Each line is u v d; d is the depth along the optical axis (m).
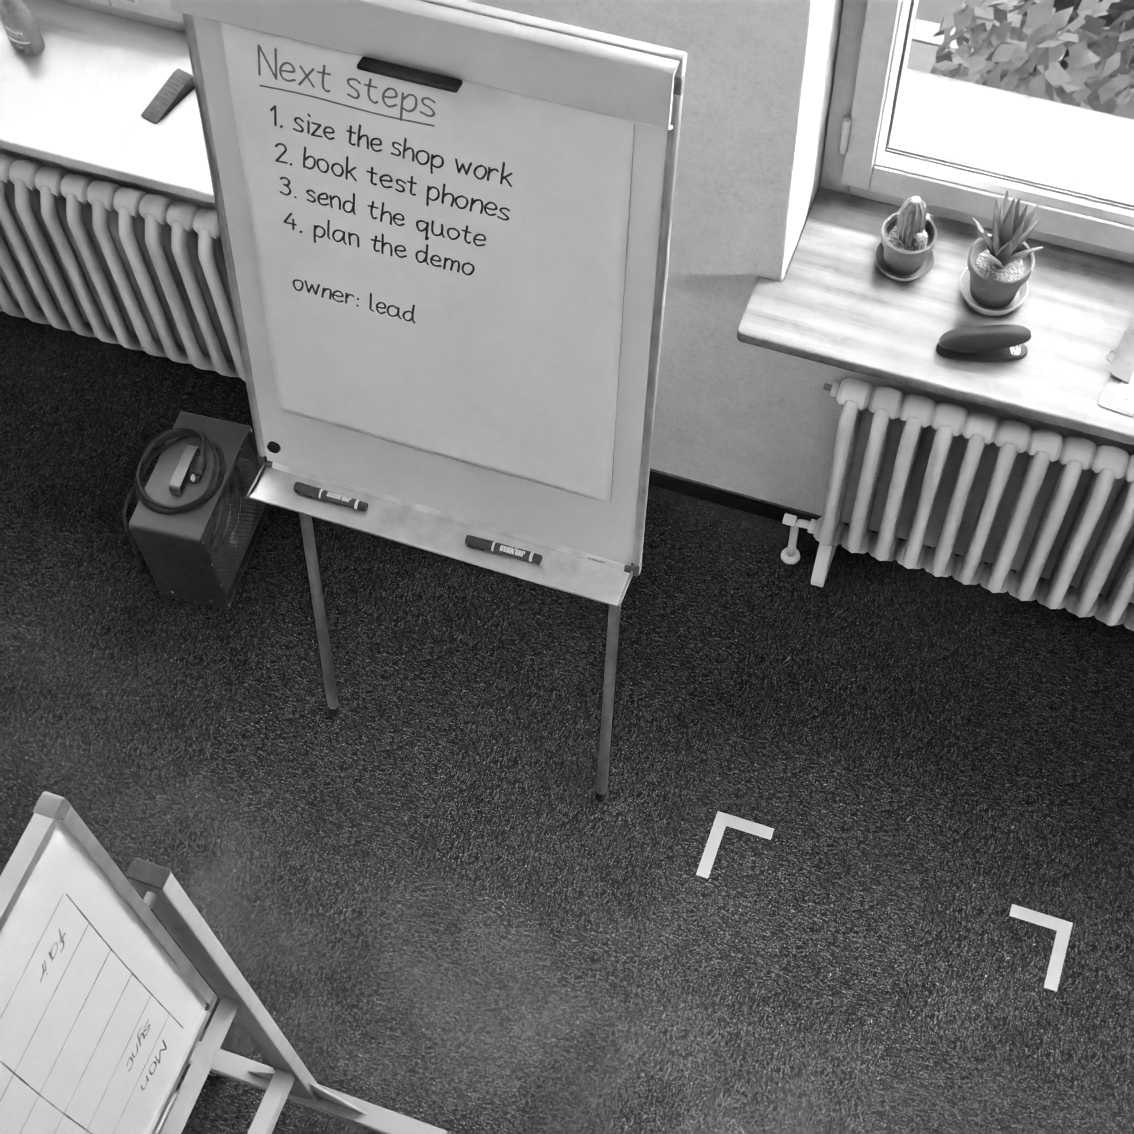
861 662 3.781
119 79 3.548
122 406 4.169
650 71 2.159
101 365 4.229
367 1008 3.448
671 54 2.166
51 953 1.977
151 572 3.825
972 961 3.456
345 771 3.695
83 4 3.644
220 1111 3.360
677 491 4.001
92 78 3.551
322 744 3.726
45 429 4.143
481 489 2.943
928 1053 3.372
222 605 3.877
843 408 3.316
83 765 3.720
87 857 1.996
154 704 3.784
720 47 2.808
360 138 2.441
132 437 4.124
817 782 3.650
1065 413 3.085
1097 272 3.234
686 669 3.786
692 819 3.619
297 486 3.052
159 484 3.702
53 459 4.101
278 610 3.887
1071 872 3.539
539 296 2.552
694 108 2.945
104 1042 2.206
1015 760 3.660
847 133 3.167
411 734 3.731
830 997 3.430
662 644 3.817
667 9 2.777
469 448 2.866
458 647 3.829
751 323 3.201
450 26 2.211
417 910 3.542
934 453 3.300
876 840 3.584
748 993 3.439
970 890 3.527
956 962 3.456
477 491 2.951
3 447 4.122
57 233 3.701
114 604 3.908
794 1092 3.344
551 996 3.448
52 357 4.245
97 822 3.656
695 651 3.806
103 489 4.056
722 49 2.810
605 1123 3.327
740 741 3.700
